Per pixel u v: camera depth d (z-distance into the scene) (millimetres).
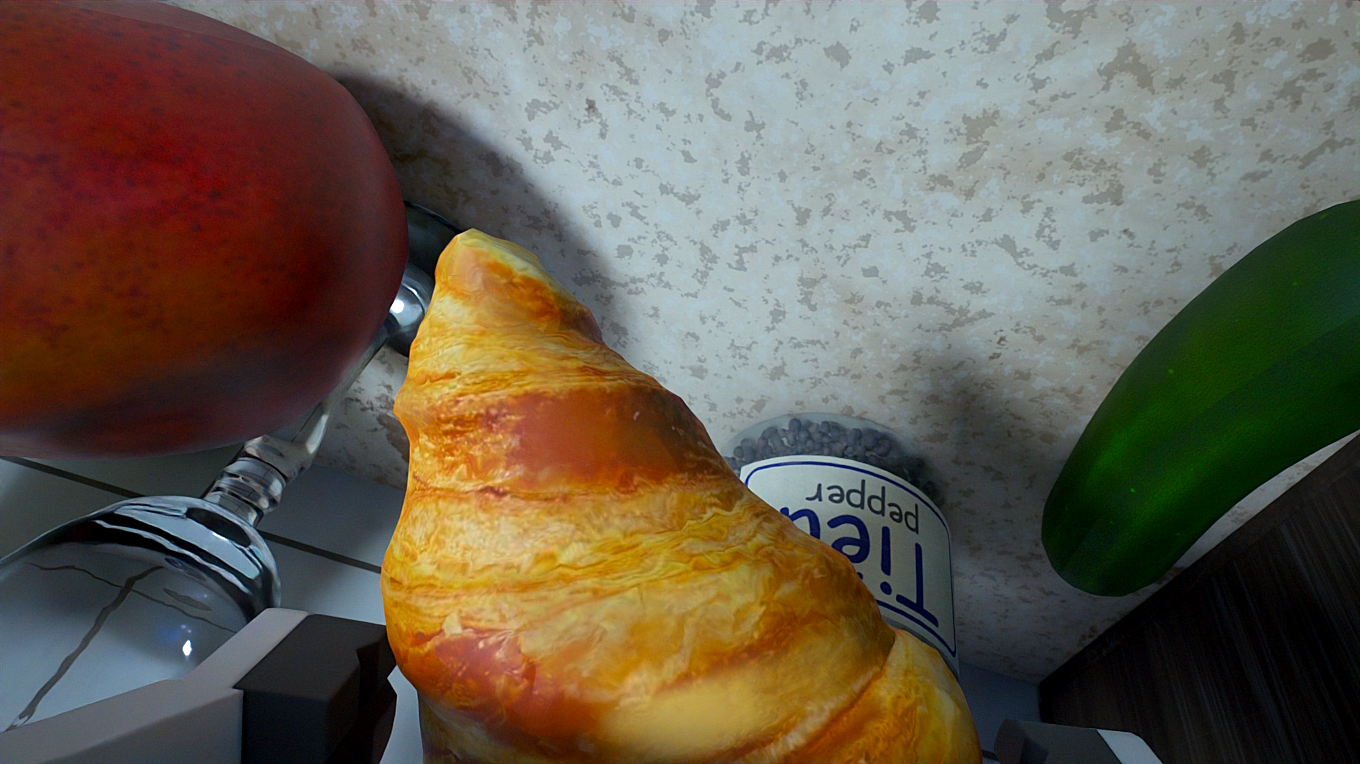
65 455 158
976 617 335
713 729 72
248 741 75
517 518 76
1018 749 86
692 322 255
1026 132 194
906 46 186
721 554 78
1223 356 181
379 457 340
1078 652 337
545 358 82
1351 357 159
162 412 159
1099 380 240
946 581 239
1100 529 228
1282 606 241
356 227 167
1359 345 157
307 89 170
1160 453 203
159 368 147
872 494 240
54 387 139
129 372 145
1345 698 212
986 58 184
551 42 202
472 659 72
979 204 209
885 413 266
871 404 264
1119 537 225
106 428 155
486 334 83
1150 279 214
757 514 86
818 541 89
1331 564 229
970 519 294
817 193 216
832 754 72
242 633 82
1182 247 206
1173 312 219
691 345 262
